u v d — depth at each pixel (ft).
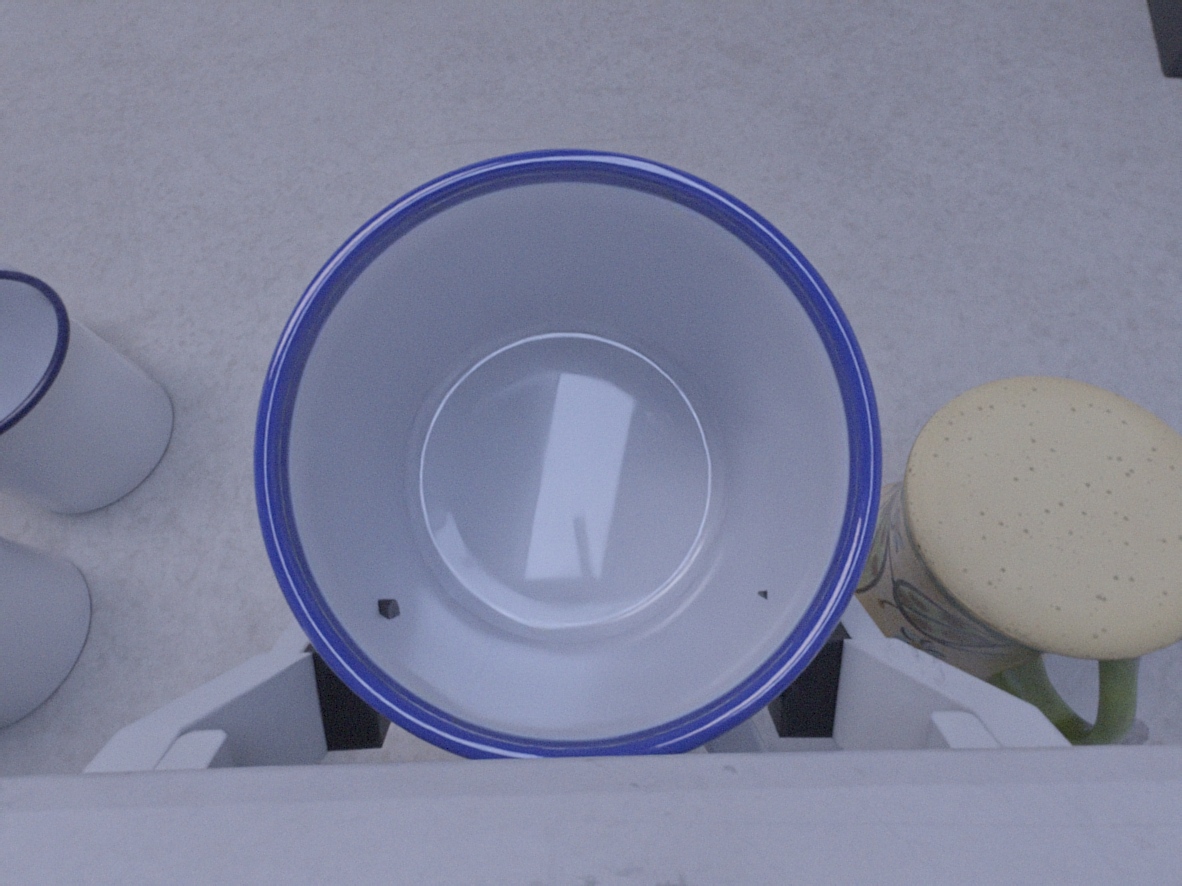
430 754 0.927
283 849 0.198
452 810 0.210
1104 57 1.309
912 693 0.310
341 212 1.326
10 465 0.956
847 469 0.334
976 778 0.219
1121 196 1.182
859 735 0.341
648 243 0.395
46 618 0.964
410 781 0.222
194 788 0.221
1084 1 1.370
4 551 0.942
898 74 1.339
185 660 1.007
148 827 0.206
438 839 0.200
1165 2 1.292
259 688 0.311
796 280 0.333
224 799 0.216
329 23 1.551
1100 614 0.617
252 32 1.562
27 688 0.959
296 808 0.211
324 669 0.340
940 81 1.322
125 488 1.109
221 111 1.468
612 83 1.399
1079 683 0.893
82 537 1.100
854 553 0.318
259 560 1.058
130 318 1.268
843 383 0.333
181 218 1.355
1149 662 0.896
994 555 0.645
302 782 0.223
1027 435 0.688
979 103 1.292
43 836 0.204
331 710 0.347
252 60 1.524
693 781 0.220
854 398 0.328
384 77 1.466
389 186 1.342
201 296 1.274
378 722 0.351
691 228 0.356
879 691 0.325
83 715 0.989
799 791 0.214
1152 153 1.212
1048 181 1.208
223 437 1.151
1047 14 1.366
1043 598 0.626
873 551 0.864
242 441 1.144
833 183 1.249
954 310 1.124
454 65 1.462
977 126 1.271
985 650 0.762
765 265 0.343
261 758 0.318
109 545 1.091
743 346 0.432
